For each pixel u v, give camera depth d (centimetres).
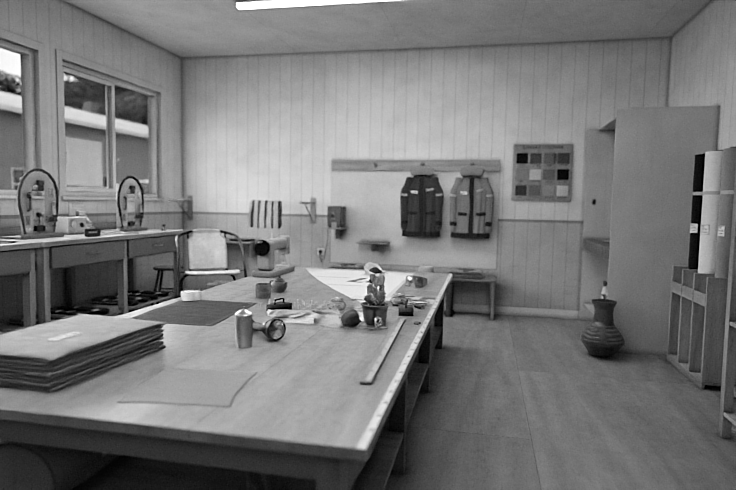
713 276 383.5
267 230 658.9
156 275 631.0
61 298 490.8
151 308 292.0
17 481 175.3
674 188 442.0
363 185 629.4
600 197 574.5
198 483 197.1
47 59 466.8
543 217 590.9
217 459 142.6
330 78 630.1
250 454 140.5
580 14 492.2
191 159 673.7
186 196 678.5
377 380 180.4
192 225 679.4
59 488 176.1
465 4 472.1
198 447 143.5
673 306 432.9
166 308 292.2
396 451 225.3
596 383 376.4
